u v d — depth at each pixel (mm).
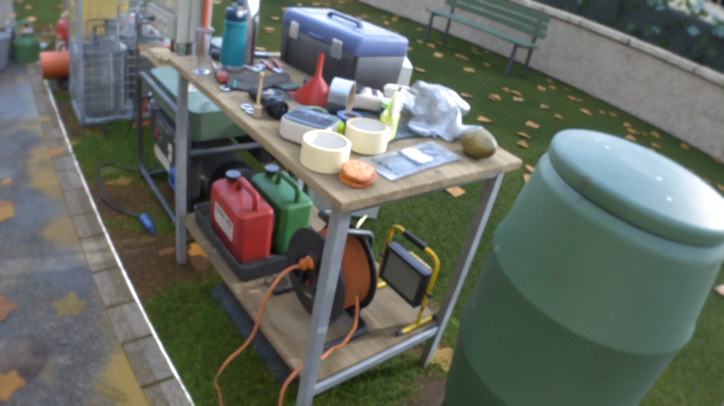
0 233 1733
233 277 1519
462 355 1013
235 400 1377
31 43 3380
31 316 1437
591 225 721
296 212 1602
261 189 1652
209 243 1639
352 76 1362
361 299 1369
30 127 2535
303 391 1217
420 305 1469
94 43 2533
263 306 1312
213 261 1565
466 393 1000
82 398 1244
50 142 2436
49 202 1982
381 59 1390
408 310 1550
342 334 1404
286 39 1547
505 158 1229
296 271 1404
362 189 935
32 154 2291
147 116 2873
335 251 980
